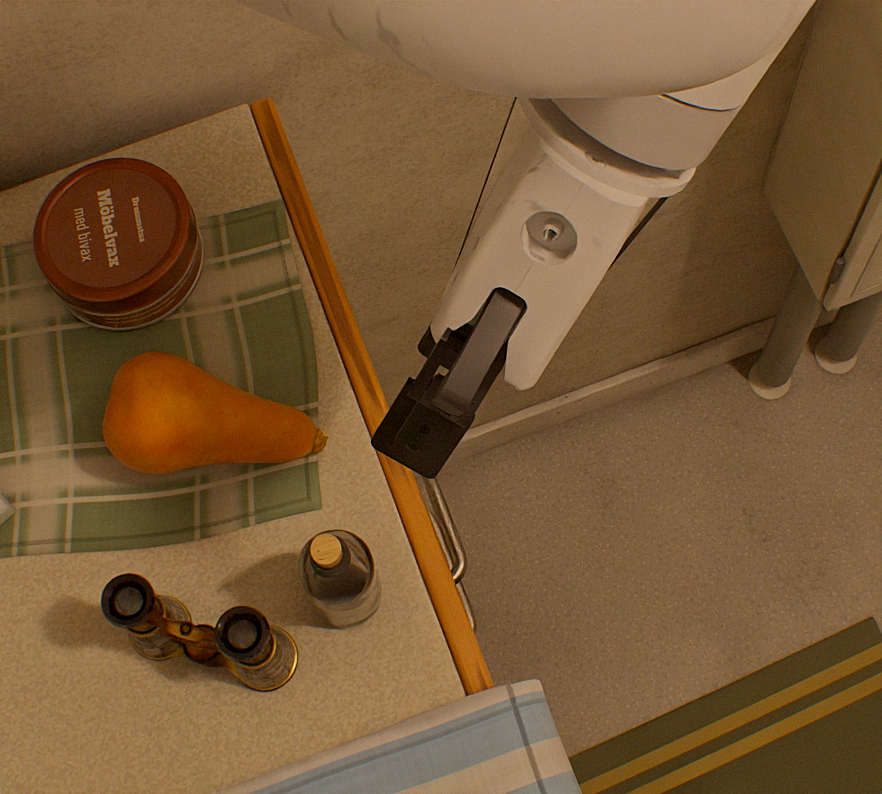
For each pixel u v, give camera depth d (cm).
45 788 78.1
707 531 171.4
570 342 156.5
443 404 56.1
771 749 161.7
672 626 167.7
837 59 109.8
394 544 82.1
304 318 86.9
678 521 172.0
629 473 174.3
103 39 84.0
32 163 92.3
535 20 36.4
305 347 86.4
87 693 79.8
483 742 77.1
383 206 114.7
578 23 36.9
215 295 87.9
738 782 160.6
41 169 93.3
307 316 86.9
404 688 79.2
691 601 168.6
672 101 50.6
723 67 41.4
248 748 78.4
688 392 177.5
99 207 85.3
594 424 176.7
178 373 79.7
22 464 84.7
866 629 165.9
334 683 79.5
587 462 175.0
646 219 59.0
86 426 85.3
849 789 159.7
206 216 89.8
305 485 83.4
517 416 170.1
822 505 171.8
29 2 78.7
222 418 80.0
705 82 42.1
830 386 176.9
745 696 163.9
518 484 174.5
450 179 114.6
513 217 53.8
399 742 77.7
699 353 171.9
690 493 173.1
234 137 91.7
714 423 176.0
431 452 61.3
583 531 172.1
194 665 80.2
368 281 125.7
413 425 60.8
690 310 161.1
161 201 85.3
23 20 79.9
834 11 107.1
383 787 77.0
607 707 164.8
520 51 37.2
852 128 111.8
